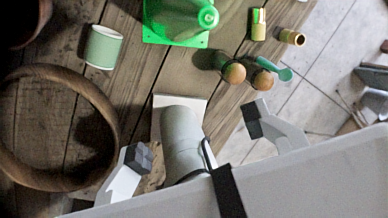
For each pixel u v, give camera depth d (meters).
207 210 0.077
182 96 0.465
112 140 0.482
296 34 0.404
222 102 0.515
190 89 0.470
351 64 1.673
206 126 0.543
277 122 0.100
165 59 0.416
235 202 0.072
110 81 0.404
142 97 0.445
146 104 0.459
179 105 0.461
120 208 0.093
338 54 1.572
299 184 0.070
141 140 0.508
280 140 0.093
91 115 0.431
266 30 0.441
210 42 0.422
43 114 0.384
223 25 0.410
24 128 0.394
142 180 0.582
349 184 0.064
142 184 0.594
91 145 0.470
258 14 0.391
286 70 0.388
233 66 0.354
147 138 0.510
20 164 0.422
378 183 0.060
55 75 0.318
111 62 0.343
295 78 1.583
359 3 1.353
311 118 1.906
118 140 0.426
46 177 0.457
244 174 0.081
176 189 0.089
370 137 0.070
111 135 0.474
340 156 0.070
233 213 0.069
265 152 1.984
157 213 0.084
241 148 1.851
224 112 0.535
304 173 0.072
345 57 1.610
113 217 0.091
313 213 0.063
